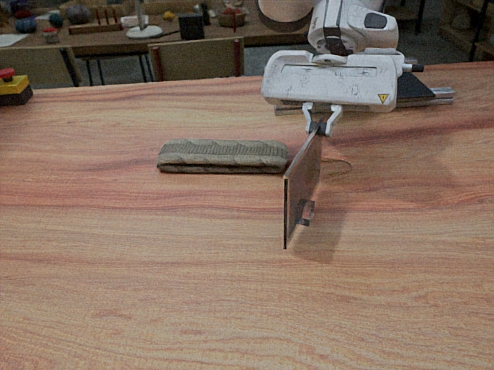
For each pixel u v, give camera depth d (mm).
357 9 601
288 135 877
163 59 1702
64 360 471
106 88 1138
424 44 4119
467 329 481
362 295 527
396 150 809
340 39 615
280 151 765
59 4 4557
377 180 730
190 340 485
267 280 554
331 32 611
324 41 643
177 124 942
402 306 511
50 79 1802
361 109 624
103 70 3909
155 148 857
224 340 483
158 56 1669
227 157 751
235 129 910
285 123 922
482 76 1092
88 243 629
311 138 587
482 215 642
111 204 707
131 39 2017
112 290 552
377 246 597
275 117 949
